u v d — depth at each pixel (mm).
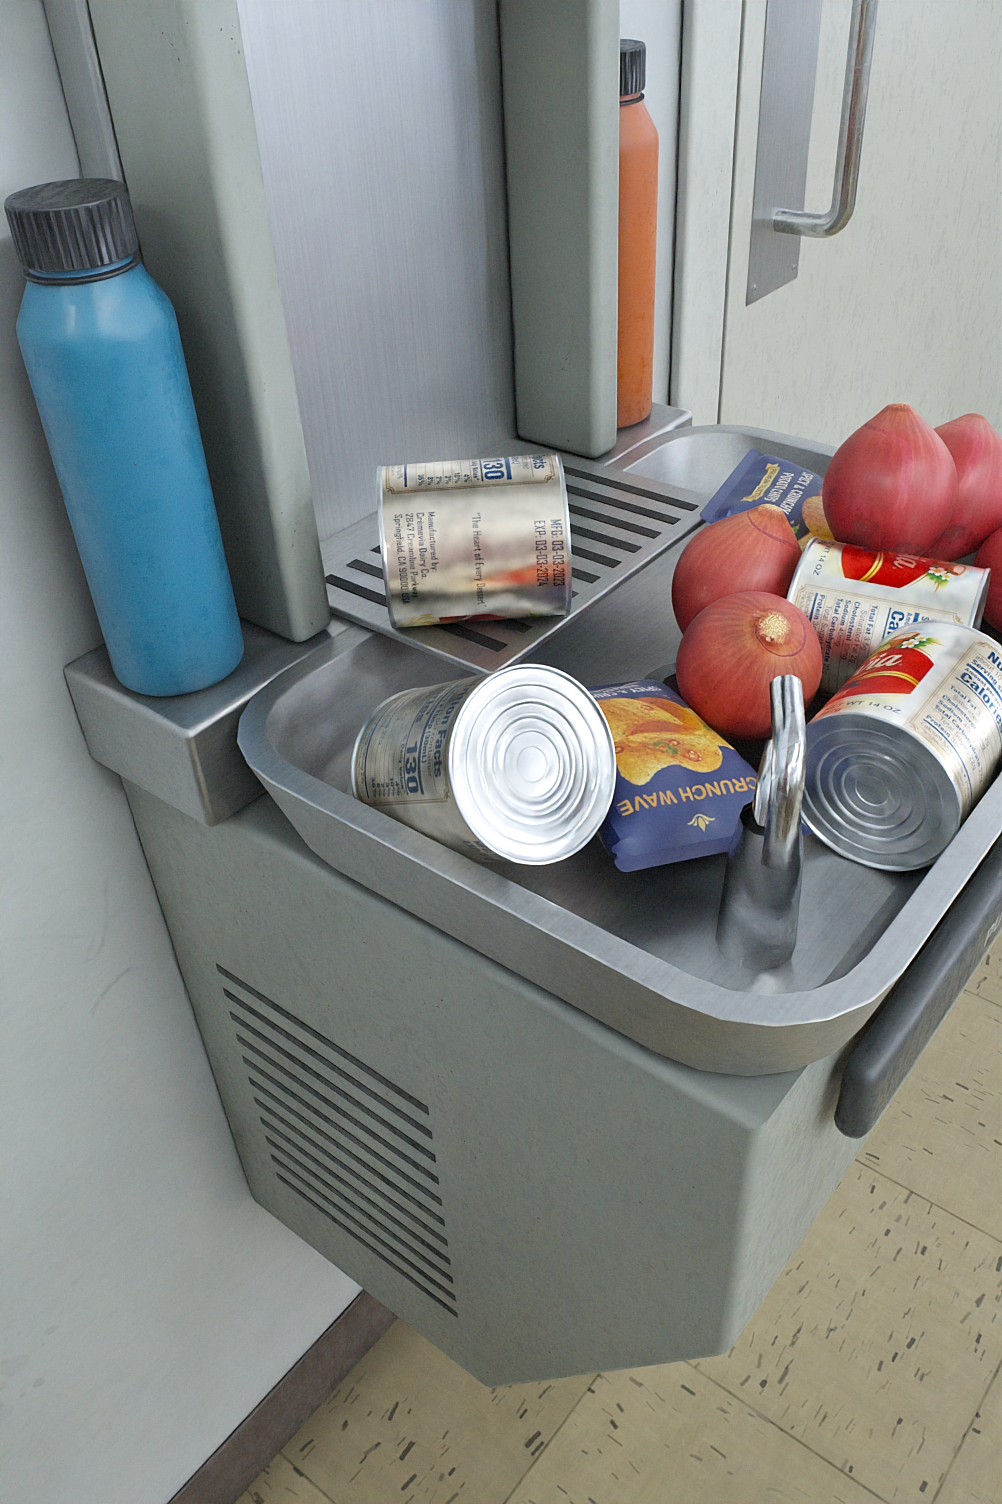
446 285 709
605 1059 508
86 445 514
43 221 466
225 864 650
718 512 693
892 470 621
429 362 721
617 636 713
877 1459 1107
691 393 1006
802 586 611
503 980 531
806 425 1216
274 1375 1083
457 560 574
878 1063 512
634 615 730
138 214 528
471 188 696
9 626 595
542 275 730
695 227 921
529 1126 582
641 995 450
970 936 567
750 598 574
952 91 1205
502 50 669
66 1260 801
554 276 725
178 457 533
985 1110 1394
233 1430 1061
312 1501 1103
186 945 749
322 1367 1143
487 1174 641
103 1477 927
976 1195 1310
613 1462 1117
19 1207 748
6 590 587
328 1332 1127
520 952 500
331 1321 1132
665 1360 623
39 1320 801
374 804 532
